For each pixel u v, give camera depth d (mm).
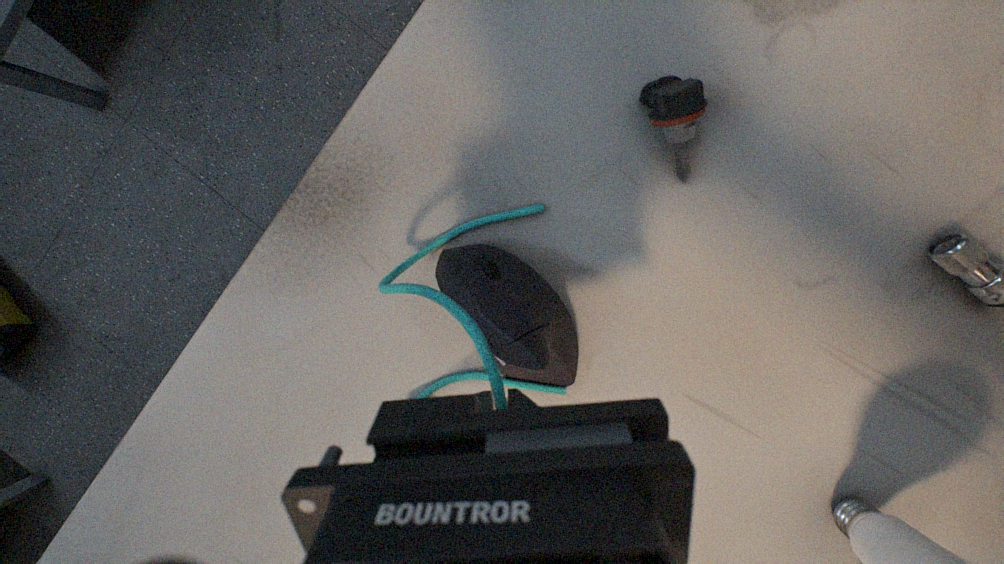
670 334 282
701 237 273
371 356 300
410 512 102
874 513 262
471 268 241
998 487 278
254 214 1225
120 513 331
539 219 279
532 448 115
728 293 276
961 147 255
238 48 1171
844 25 252
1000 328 266
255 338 304
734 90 261
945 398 274
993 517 280
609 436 116
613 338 285
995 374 269
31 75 1030
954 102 253
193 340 308
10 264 1302
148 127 1217
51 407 1352
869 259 267
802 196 265
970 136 254
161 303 1280
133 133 1223
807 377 279
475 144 276
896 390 275
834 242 267
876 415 278
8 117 1245
